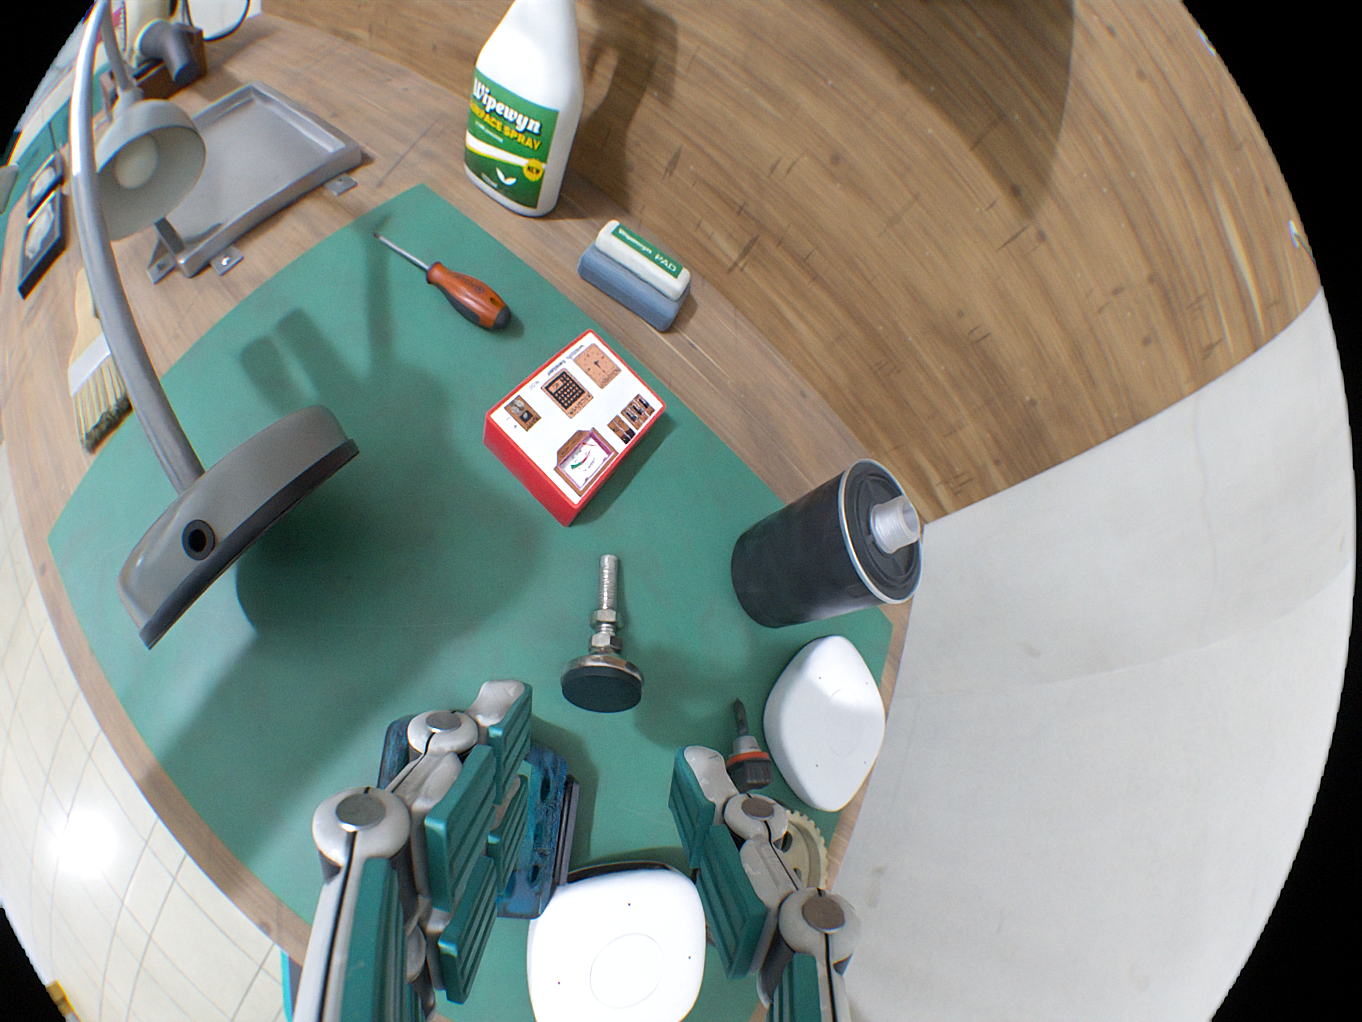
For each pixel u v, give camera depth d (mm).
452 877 52
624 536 285
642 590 279
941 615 557
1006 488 353
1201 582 219
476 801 63
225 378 199
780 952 51
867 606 219
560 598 256
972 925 366
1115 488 272
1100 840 275
